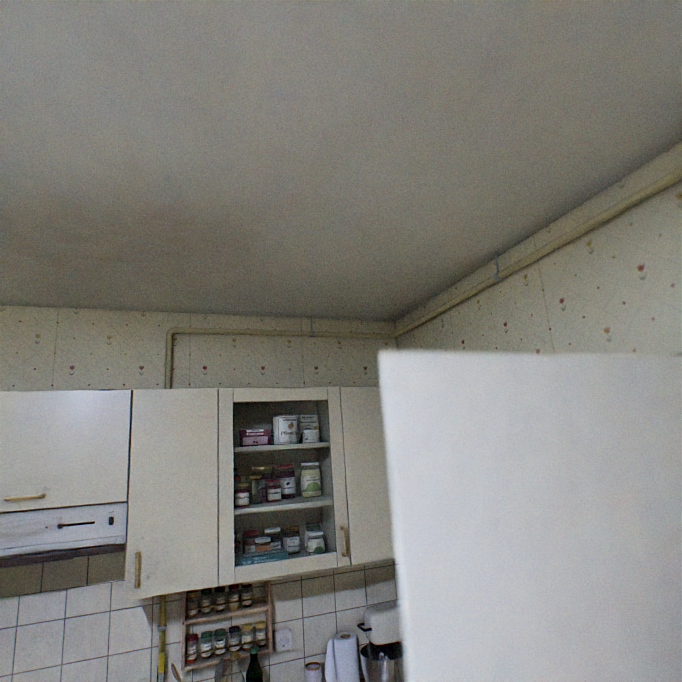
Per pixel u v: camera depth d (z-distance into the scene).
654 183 1.123
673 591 0.730
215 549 1.633
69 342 1.933
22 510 1.487
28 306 1.913
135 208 1.242
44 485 1.506
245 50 0.785
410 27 0.763
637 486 0.758
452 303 1.924
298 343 2.283
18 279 1.643
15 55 0.765
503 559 0.641
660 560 0.736
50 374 1.880
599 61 0.858
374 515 1.862
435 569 0.604
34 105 0.872
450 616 0.595
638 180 1.213
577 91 0.928
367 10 0.728
